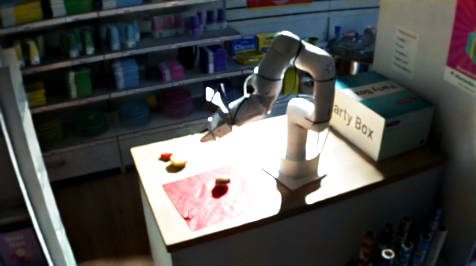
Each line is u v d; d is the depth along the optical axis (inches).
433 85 67.10
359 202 61.13
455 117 63.81
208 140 53.33
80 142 112.60
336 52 98.56
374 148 64.62
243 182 60.59
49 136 109.27
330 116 54.06
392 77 76.54
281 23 138.40
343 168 63.42
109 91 113.02
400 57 73.26
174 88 133.88
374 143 64.37
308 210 57.07
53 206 51.90
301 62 51.97
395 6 71.42
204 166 64.12
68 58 104.44
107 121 122.87
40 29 108.53
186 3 110.47
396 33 72.82
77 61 104.09
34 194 43.44
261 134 72.27
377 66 79.96
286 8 136.52
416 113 63.83
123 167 122.00
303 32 143.39
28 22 96.58
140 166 64.08
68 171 114.47
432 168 65.26
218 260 54.70
